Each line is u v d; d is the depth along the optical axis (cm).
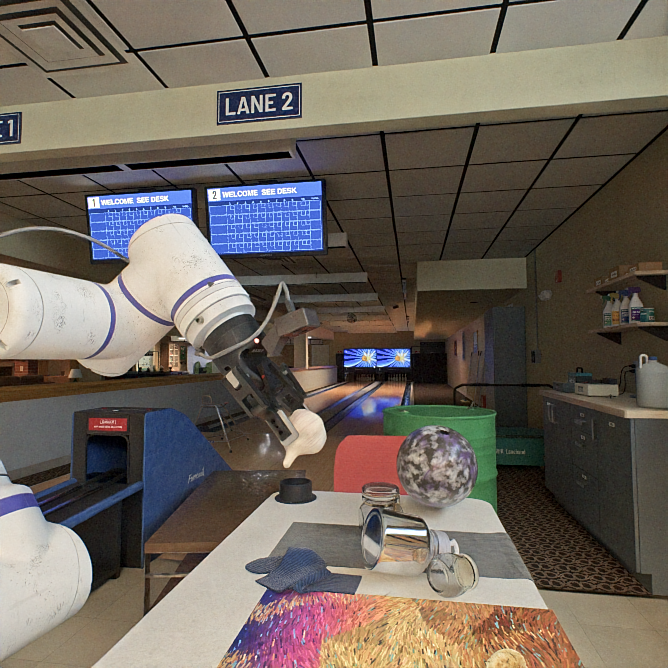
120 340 59.3
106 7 209.4
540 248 606.1
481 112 242.6
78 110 281.7
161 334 64.4
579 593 229.9
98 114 279.3
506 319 692.2
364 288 974.4
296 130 261.2
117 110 277.3
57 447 507.2
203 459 334.5
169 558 271.5
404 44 234.4
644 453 232.3
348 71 254.7
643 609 215.0
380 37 229.3
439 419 219.3
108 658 65.1
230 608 78.1
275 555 99.1
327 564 94.6
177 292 57.5
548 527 320.4
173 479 292.4
